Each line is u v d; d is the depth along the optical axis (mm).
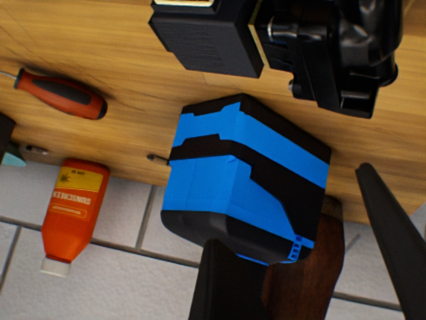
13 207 743
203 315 88
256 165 330
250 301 101
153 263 680
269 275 468
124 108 419
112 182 731
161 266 677
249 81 314
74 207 630
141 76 346
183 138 365
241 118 327
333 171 453
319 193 378
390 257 70
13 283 701
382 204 78
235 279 100
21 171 762
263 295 463
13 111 507
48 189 744
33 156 713
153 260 682
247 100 331
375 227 76
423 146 348
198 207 324
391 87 278
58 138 574
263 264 360
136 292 670
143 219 707
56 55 343
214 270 95
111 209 717
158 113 411
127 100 398
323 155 385
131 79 355
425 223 641
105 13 272
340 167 437
